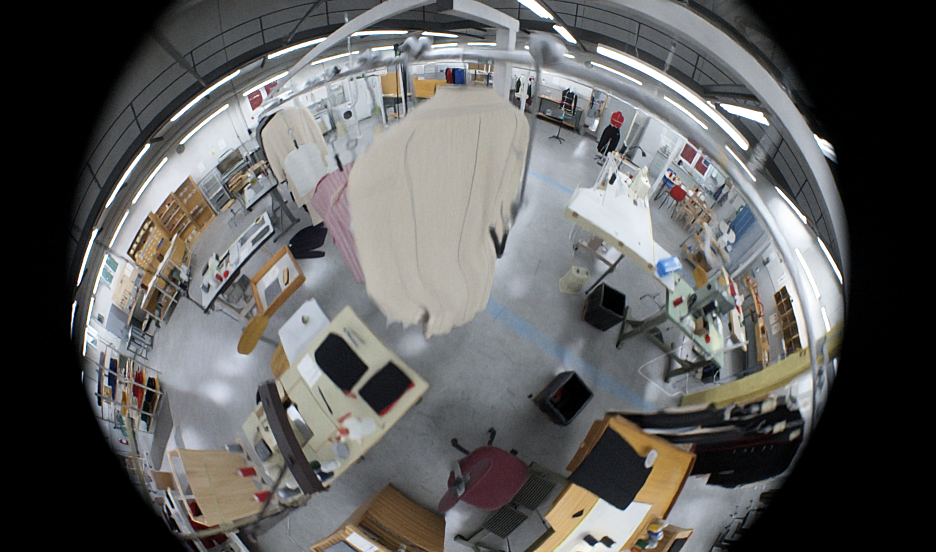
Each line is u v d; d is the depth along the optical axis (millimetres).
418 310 769
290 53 2144
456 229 568
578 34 2290
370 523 425
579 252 2215
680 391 1092
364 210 323
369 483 886
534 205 2668
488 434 1211
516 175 373
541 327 1717
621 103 3387
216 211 2797
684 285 1055
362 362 828
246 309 1329
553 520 341
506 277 2013
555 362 1528
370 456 1045
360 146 3961
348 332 909
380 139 262
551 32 2666
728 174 79
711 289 705
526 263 2111
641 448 477
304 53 2484
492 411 1321
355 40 3288
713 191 2643
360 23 297
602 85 155
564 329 1696
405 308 688
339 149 4001
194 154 1516
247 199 1741
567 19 2331
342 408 691
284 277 1343
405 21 3032
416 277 596
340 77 411
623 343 1513
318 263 2078
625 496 308
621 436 559
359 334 907
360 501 751
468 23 3488
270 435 417
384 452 1084
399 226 411
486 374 1497
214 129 1743
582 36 2276
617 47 1927
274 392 463
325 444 567
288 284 1350
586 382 1396
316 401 688
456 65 5883
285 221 2539
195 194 2071
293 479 356
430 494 883
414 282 597
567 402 1293
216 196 2820
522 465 737
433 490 909
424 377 1476
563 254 2191
